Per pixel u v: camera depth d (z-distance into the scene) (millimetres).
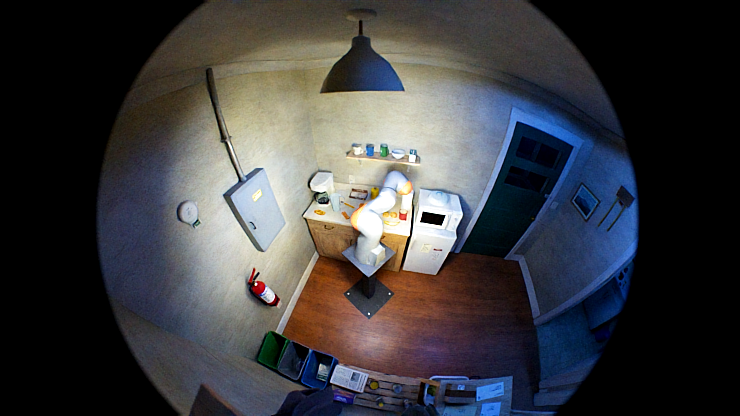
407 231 1671
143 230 393
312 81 1386
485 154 1469
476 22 280
